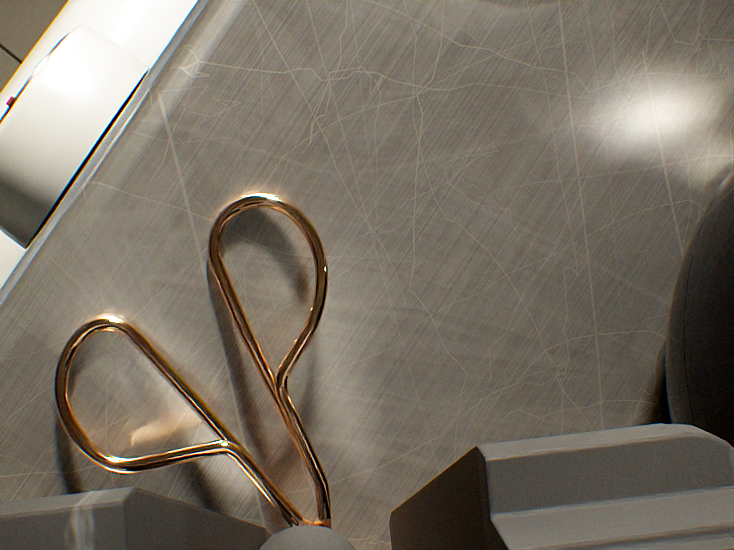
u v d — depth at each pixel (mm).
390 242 180
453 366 186
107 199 167
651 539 89
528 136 185
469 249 184
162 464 164
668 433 100
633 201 192
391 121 178
